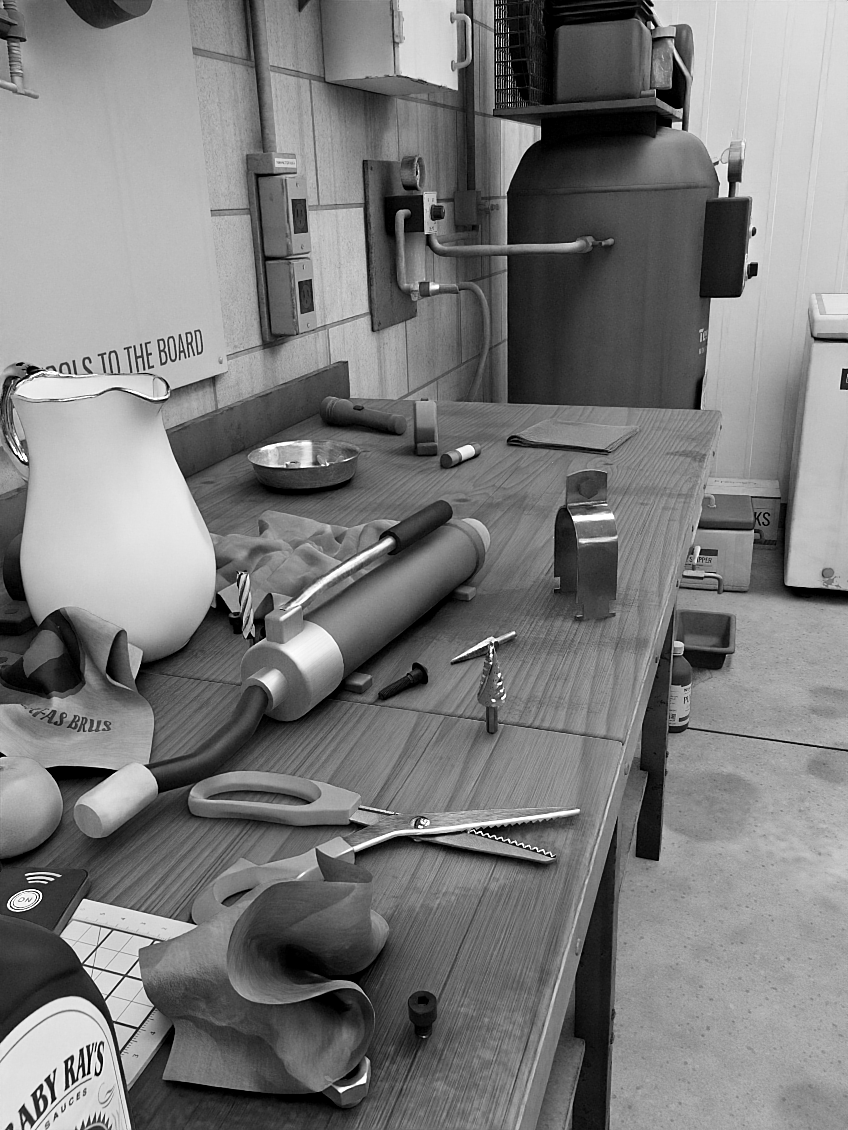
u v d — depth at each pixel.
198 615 0.803
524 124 2.936
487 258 2.694
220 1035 0.412
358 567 0.761
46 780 0.570
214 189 1.382
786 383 3.504
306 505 1.200
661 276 2.227
